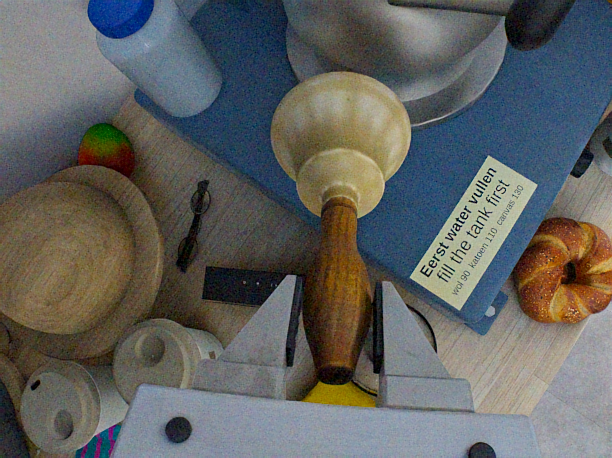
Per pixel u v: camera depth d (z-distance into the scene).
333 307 0.152
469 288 0.370
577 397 1.197
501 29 0.403
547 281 0.418
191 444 0.099
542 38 0.218
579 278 0.429
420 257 0.384
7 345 0.550
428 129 0.407
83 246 0.396
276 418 0.105
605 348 1.211
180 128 0.455
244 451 0.098
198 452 0.098
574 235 0.423
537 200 0.375
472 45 0.325
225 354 0.134
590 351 1.218
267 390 0.123
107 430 0.488
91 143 0.495
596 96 0.385
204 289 0.454
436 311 0.466
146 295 0.443
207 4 0.484
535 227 0.372
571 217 0.460
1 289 0.381
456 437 0.100
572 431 1.180
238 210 0.530
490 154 0.391
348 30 0.322
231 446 0.099
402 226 0.392
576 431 1.178
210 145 0.443
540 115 0.391
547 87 0.395
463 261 0.376
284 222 0.517
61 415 0.405
